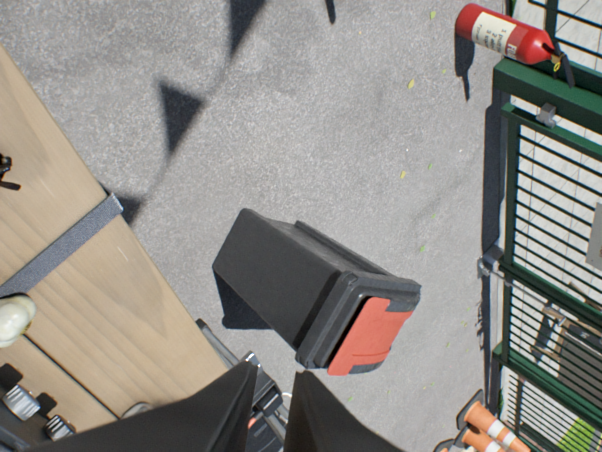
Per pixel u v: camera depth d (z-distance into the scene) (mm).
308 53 1914
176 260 1956
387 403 3713
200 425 72
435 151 2698
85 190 644
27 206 609
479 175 3091
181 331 853
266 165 2025
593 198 4462
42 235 636
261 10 1718
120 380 818
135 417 72
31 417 661
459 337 4001
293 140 2055
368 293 1784
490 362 4707
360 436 78
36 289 662
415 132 2522
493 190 3284
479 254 3570
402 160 2556
